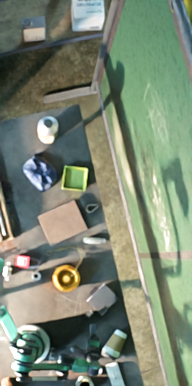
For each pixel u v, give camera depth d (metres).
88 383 2.131
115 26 2.025
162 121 1.678
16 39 2.870
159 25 1.454
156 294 2.471
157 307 2.519
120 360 2.150
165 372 2.688
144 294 2.980
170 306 2.204
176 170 1.647
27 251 2.156
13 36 2.870
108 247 2.183
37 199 2.176
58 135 2.203
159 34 1.477
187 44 1.239
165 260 2.107
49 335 2.135
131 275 2.982
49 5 2.901
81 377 2.105
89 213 2.188
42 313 2.140
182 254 1.803
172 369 2.472
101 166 3.018
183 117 1.447
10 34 2.870
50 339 2.134
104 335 2.153
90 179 2.199
